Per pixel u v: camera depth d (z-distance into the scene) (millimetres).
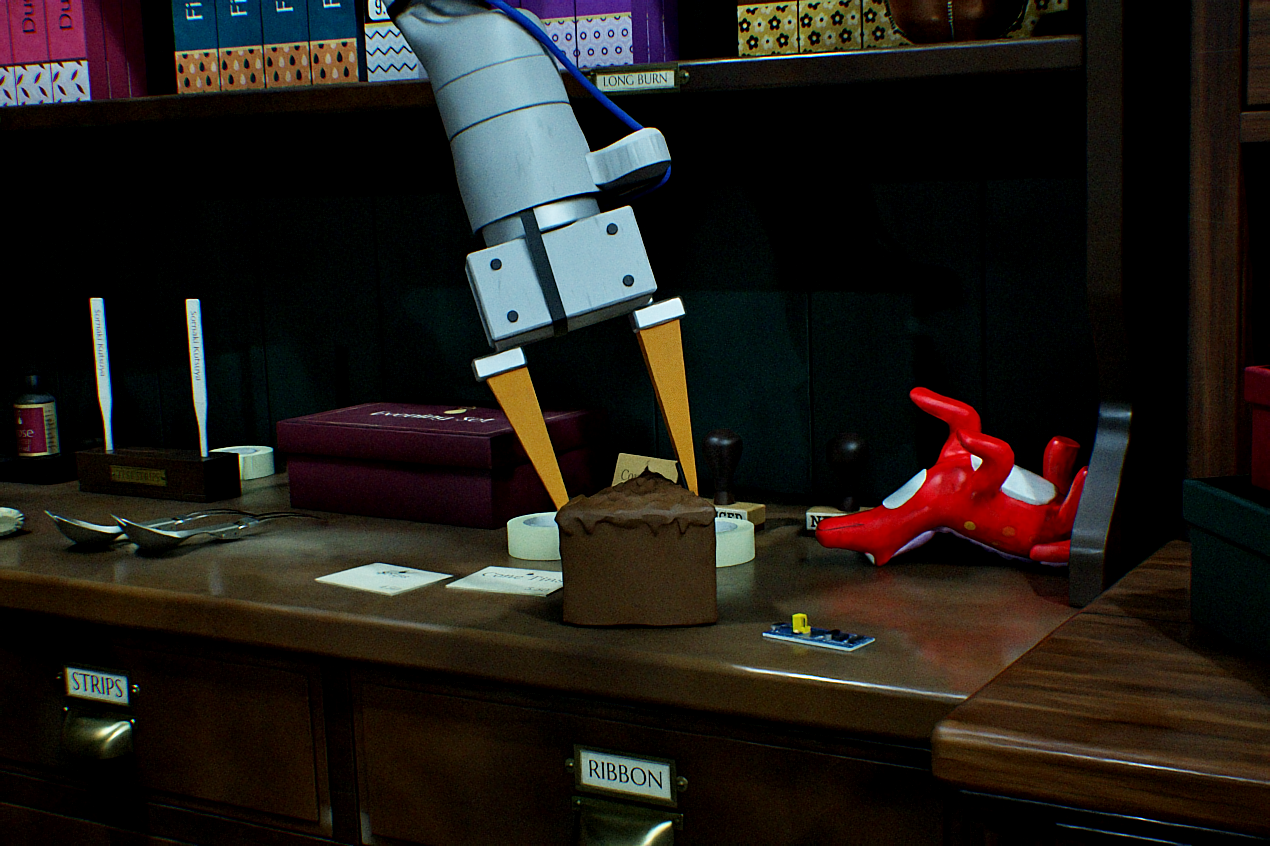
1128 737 625
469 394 1415
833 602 980
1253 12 859
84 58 1463
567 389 1366
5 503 1369
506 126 948
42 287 1646
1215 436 899
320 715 1037
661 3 1233
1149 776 609
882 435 1238
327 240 1464
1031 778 631
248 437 1544
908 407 1225
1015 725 643
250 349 1526
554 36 1233
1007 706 664
